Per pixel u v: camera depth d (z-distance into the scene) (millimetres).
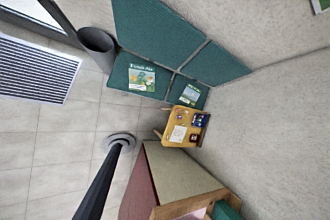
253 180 499
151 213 379
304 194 361
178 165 750
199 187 550
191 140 889
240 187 538
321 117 382
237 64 607
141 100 1149
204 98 1003
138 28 462
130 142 1092
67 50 839
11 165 759
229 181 596
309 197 350
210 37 492
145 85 726
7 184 759
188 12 396
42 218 864
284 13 339
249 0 323
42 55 776
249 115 616
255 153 528
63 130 873
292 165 406
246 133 598
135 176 865
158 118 1263
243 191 521
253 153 535
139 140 1180
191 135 871
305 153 388
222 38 485
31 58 753
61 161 886
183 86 879
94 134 977
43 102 803
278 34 413
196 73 772
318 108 395
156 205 397
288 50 480
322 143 362
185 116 852
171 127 800
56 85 825
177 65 704
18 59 726
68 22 579
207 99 1031
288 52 491
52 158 858
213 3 350
